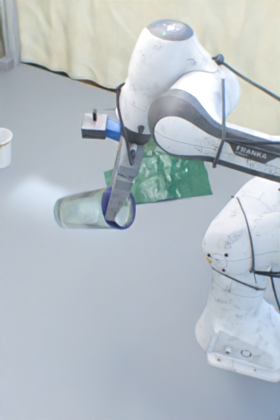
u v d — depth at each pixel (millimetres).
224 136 885
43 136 1965
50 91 2164
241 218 1133
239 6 1808
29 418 1249
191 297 1505
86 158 1892
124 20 2029
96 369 1342
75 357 1362
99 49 2139
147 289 1517
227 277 1257
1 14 2165
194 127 899
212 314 1341
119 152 1103
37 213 1699
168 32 949
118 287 1517
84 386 1309
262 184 1211
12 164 1852
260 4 1786
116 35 2069
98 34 2110
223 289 1275
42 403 1275
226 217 1144
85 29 2114
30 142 1938
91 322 1434
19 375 1321
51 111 2072
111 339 1402
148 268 1568
